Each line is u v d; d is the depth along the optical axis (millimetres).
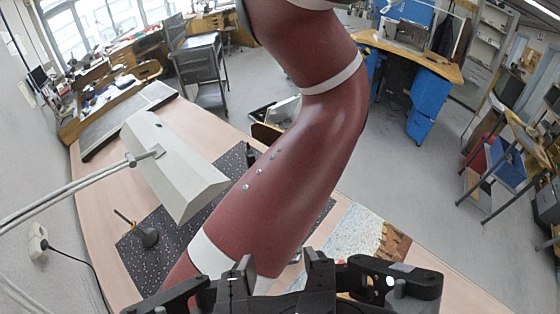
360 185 1549
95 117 1125
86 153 872
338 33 184
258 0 137
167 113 1089
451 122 2029
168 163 513
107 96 1221
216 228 185
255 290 171
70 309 297
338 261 523
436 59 1330
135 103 1149
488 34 1272
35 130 658
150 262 547
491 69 1467
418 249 497
